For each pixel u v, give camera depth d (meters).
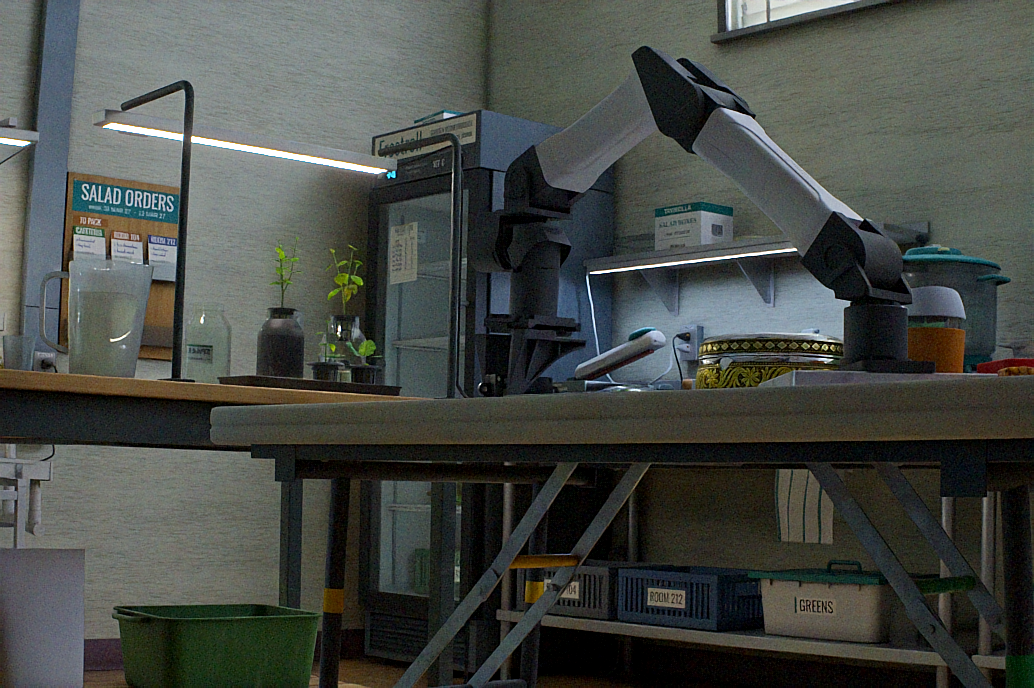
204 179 5.186
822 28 4.839
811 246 1.479
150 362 5.014
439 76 5.907
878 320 1.425
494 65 6.045
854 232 1.442
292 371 2.897
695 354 5.104
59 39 4.782
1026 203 4.241
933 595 4.381
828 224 1.465
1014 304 4.252
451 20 5.962
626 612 4.518
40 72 4.739
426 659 1.957
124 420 2.414
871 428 1.211
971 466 1.186
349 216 5.590
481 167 5.035
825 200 1.490
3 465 4.064
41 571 2.636
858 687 4.546
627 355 4.923
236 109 5.284
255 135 2.875
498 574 1.875
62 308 4.791
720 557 5.006
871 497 4.579
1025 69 4.263
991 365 1.557
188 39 5.162
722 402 1.326
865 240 1.439
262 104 5.357
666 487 5.209
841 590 3.973
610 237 5.415
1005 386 1.122
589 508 5.280
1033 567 4.137
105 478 4.878
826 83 4.815
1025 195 4.245
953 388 1.156
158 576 4.988
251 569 5.233
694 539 5.097
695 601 4.312
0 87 4.683
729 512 4.993
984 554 3.616
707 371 1.758
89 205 4.871
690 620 4.318
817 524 3.910
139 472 4.964
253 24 5.344
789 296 4.874
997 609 1.504
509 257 1.816
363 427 1.699
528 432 1.504
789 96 4.926
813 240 1.477
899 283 1.478
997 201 4.315
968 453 1.189
